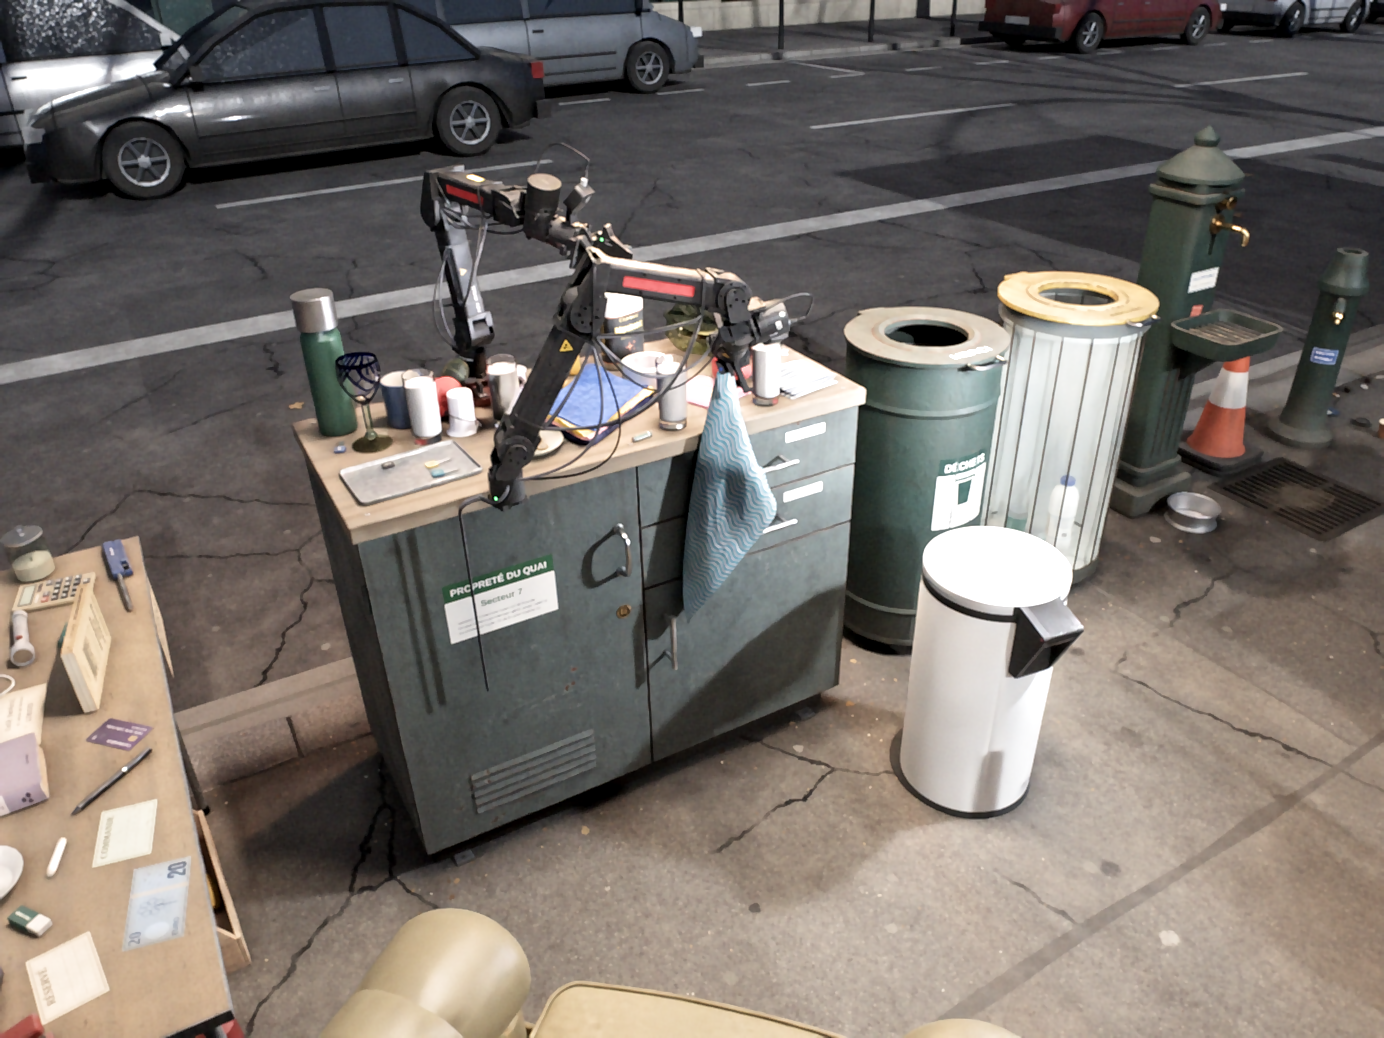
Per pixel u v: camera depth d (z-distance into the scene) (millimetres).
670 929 2059
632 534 2030
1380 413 4118
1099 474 3045
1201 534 3330
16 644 1678
